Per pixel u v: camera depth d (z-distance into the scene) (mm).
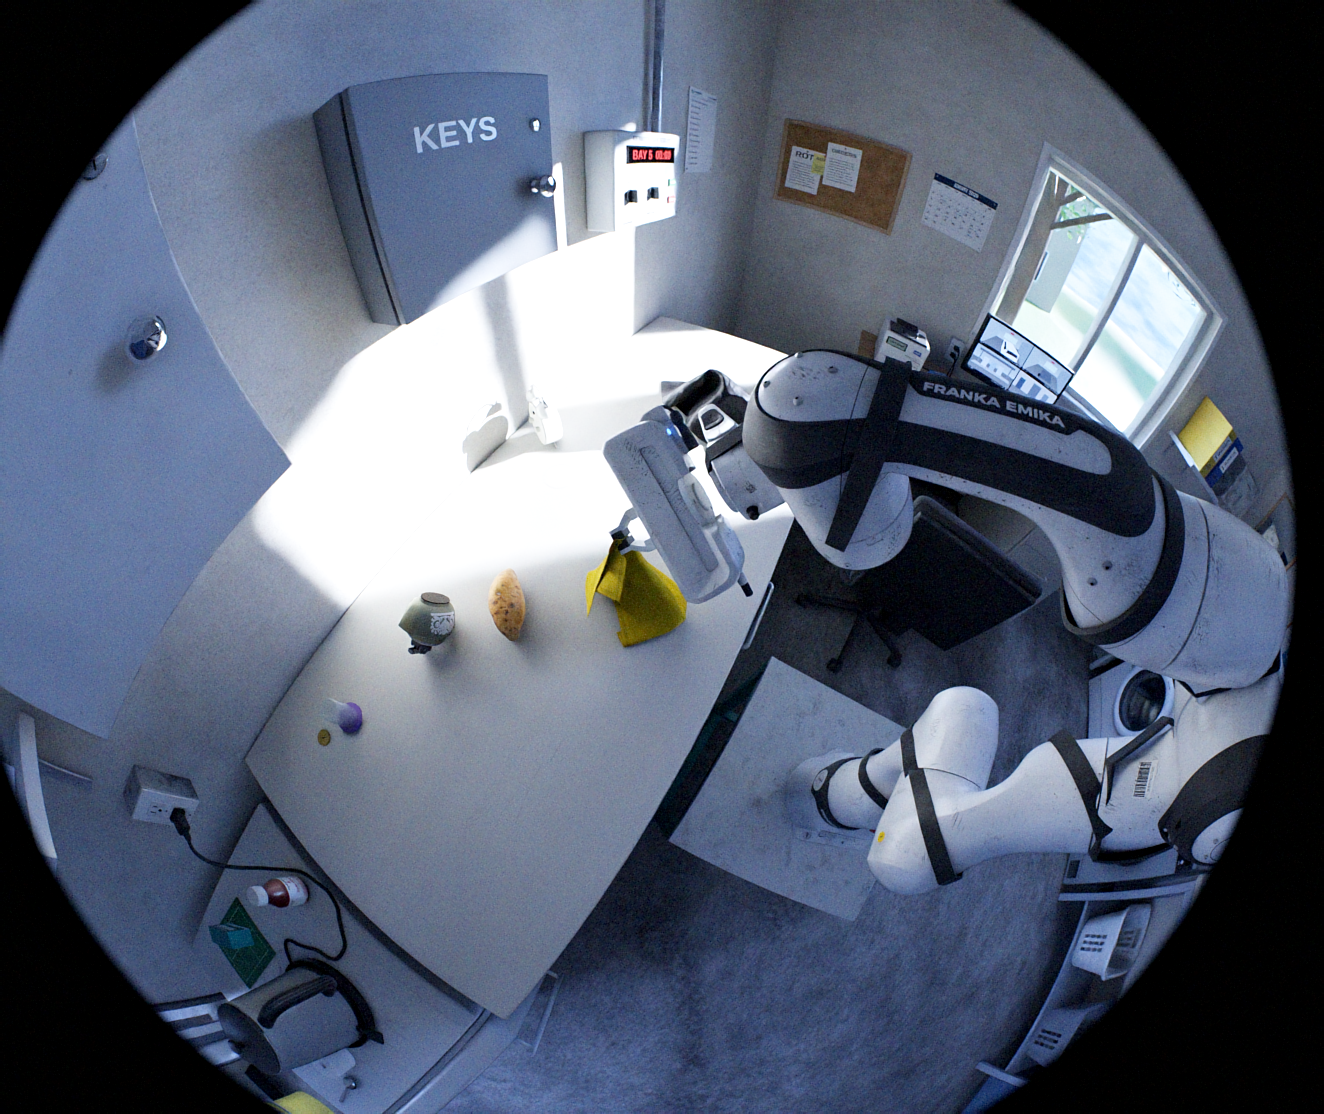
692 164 777
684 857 1041
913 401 159
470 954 294
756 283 1668
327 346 352
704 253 1160
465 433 664
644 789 436
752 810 570
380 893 324
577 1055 564
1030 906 636
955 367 1378
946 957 639
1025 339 946
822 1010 628
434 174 268
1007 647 1396
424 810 402
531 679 513
